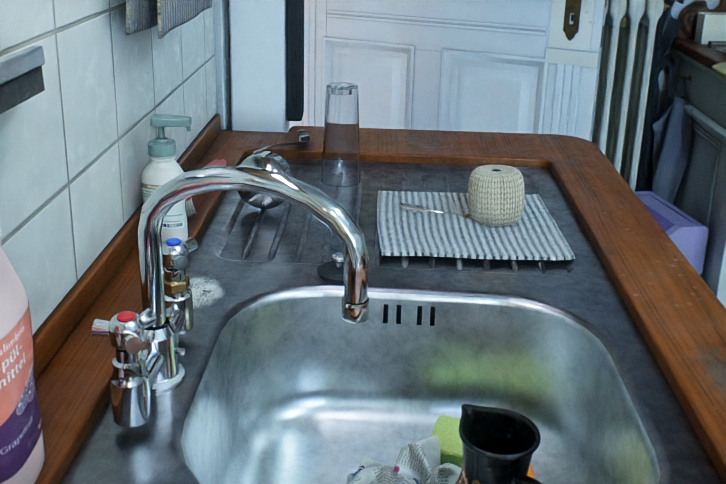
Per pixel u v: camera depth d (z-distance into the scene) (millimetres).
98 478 640
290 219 1166
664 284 936
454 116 2256
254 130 1535
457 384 965
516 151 1414
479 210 1118
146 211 713
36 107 735
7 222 687
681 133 2488
